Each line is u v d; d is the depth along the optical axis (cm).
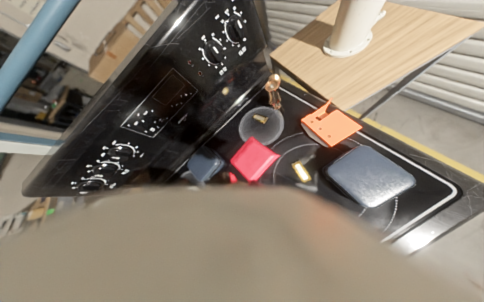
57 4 18.3
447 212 19.6
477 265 63.8
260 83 42.9
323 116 31.0
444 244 69.6
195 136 45.0
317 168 28.7
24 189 26.9
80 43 146.9
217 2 22.3
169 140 36.4
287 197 5.1
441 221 19.6
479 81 65.8
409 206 21.4
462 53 64.0
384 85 29.8
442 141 81.1
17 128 165.2
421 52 28.6
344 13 28.3
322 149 29.5
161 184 48.9
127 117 26.9
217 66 29.5
